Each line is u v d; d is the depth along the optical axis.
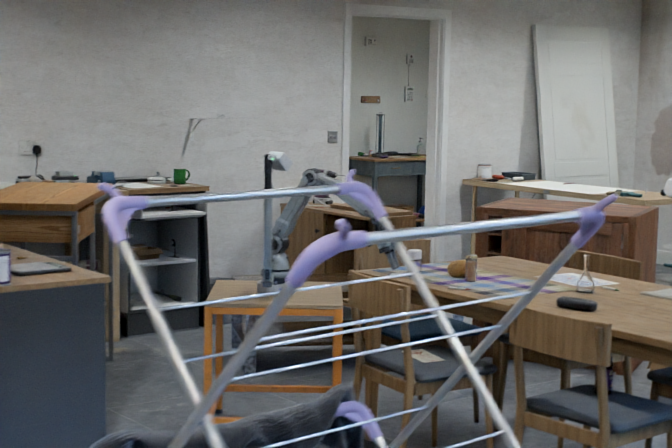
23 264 4.280
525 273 5.293
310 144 8.646
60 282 4.060
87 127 7.584
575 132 10.082
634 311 4.470
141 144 7.827
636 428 4.115
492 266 5.471
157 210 7.407
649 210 6.838
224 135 8.201
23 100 7.310
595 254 5.565
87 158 7.607
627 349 4.161
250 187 8.375
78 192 6.072
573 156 10.058
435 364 4.826
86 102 7.561
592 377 6.549
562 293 4.816
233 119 8.230
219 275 8.300
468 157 9.599
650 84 10.649
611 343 4.216
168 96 7.908
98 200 6.151
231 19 8.134
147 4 7.743
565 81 10.030
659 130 10.601
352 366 6.689
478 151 9.658
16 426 4.017
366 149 12.105
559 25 10.063
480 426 5.586
